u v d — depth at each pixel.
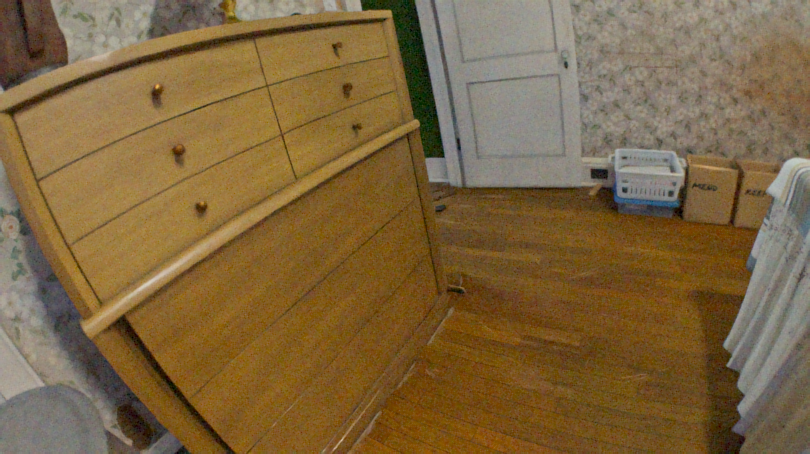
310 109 0.735
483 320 1.324
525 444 0.844
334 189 0.806
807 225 0.481
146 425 0.805
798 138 1.201
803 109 1.116
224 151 0.579
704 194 1.404
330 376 0.845
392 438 0.958
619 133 1.884
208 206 0.565
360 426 0.979
